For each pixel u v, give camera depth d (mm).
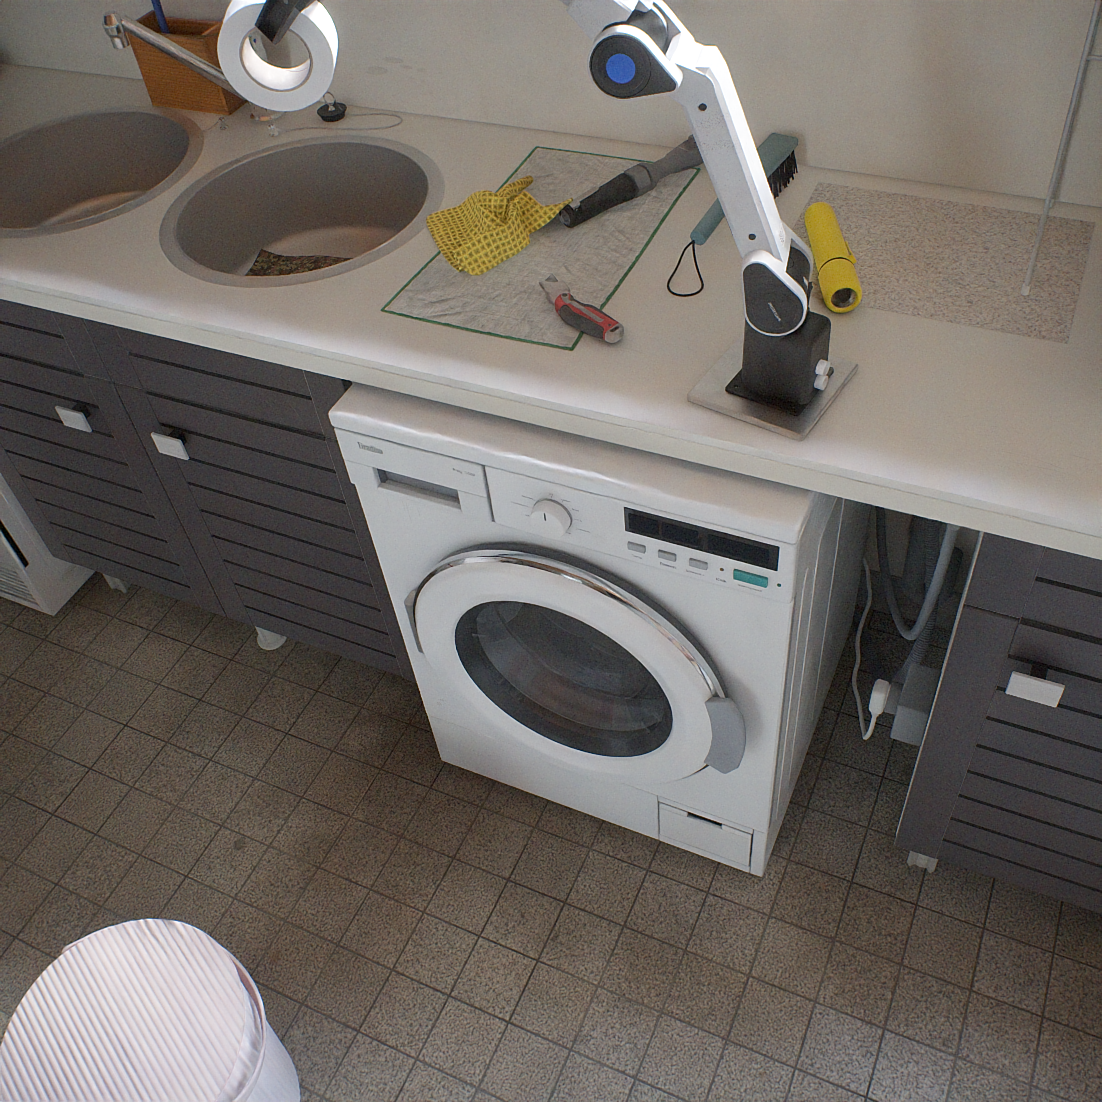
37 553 2204
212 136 1781
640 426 1210
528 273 1420
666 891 1779
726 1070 1583
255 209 1754
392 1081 1615
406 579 1572
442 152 1669
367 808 1934
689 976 1681
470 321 1359
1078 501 1067
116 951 1436
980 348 1238
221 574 1948
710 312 1329
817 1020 1619
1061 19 1276
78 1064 1340
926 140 1448
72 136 1894
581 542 1323
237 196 1722
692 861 1810
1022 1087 1529
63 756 2070
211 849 1906
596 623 1353
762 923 1727
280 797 1965
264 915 1813
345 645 1937
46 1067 1340
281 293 1445
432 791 1945
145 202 1649
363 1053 1647
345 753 2016
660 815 1752
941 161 1459
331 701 2099
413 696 2090
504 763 1862
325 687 2124
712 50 981
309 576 1815
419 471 1361
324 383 1430
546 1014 1662
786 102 1493
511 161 1630
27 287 1532
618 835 1854
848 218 1442
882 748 1920
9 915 1853
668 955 1707
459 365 1303
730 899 1760
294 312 1411
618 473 1232
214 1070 1321
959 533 1907
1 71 2062
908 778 1876
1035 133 1381
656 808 1743
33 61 2054
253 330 1393
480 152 1658
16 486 2057
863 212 1448
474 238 1417
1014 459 1113
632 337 1309
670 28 995
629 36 933
